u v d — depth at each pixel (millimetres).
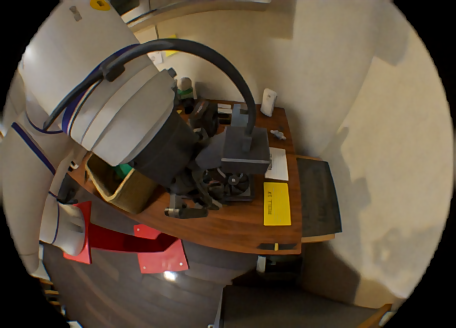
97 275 487
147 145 88
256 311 284
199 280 686
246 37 386
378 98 265
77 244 159
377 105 282
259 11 275
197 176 154
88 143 55
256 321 207
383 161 269
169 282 649
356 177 439
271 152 438
